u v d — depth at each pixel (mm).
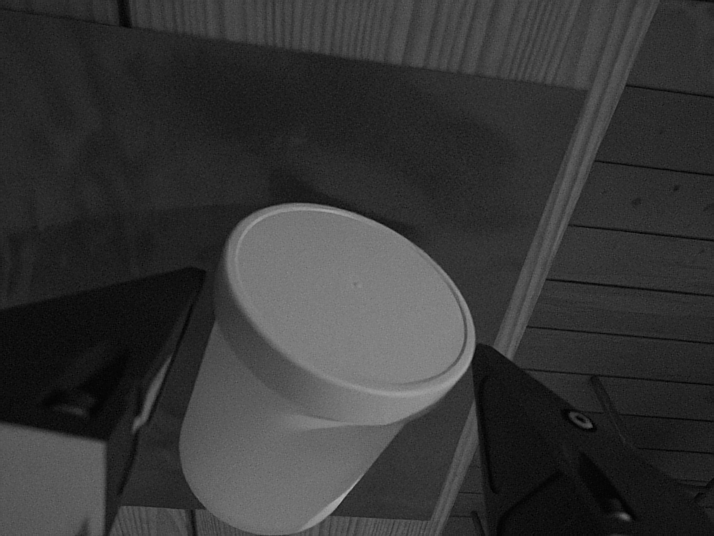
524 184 157
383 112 143
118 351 82
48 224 162
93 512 67
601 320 1186
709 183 985
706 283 1128
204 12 129
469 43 134
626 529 82
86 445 60
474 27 132
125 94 139
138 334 88
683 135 928
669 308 1168
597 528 81
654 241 1061
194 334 190
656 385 1320
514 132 147
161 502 256
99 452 60
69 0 127
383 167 153
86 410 68
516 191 158
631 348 1241
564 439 104
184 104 141
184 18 129
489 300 184
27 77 136
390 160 152
